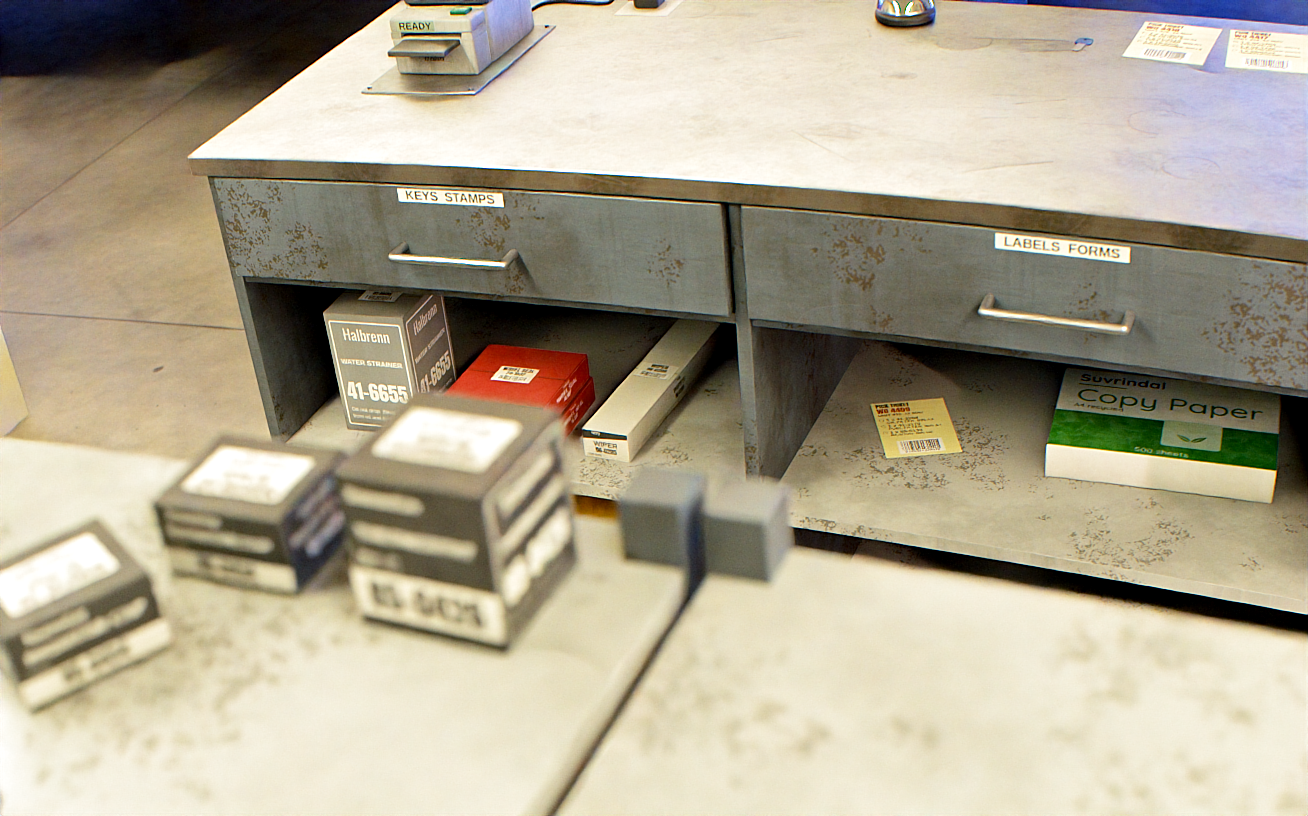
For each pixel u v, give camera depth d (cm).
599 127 217.1
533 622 90.2
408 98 236.9
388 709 87.1
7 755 90.3
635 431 244.5
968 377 246.9
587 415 257.0
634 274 214.3
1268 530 208.7
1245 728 74.8
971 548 218.3
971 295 193.1
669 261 210.6
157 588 99.1
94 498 107.9
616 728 82.9
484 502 82.6
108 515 106.1
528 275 222.3
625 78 228.9
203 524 95.5
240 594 97.0
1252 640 78.9
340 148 227.0
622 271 214.9
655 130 213.4
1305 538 206.2
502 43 241.7
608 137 214.1
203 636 94.7
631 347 270.0
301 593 96.0
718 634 86.7
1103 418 224.2
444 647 90.0
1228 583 202.7
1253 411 219.6
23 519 107.7
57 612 90.0
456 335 283.2
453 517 84.0
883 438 238.6
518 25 244.7
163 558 101.3
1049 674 79.9
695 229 205.7
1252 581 202.1
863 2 238.1
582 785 80.4
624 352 269.2
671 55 232.9
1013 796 74.6
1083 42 214.6
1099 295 184.8
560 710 84.6
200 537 96.3
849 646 84.1
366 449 87.4
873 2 237.5
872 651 83.5
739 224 204.0
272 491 94.7
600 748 86.1
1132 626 81.3
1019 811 73.9
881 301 199.6
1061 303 187.9
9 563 94.5
